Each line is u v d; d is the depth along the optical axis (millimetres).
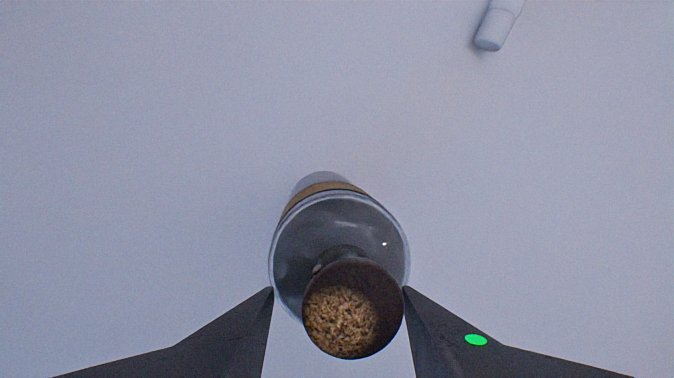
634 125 282
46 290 255
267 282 269
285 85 254
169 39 244
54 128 244
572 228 286
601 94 277
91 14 238
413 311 108
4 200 246
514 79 269
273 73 253
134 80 245
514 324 291
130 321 262
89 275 256
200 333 91
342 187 146
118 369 76
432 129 268
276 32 250
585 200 285
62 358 261
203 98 250
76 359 262
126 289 260
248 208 261
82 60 241
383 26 256
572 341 297
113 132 247
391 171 268
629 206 289
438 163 271
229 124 254
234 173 258
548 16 266
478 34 250
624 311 299
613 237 290
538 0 264
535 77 270
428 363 91
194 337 89
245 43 249
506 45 266
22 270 252
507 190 278
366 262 94
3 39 236
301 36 252
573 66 272
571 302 293
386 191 269
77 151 247
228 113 253
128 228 255
